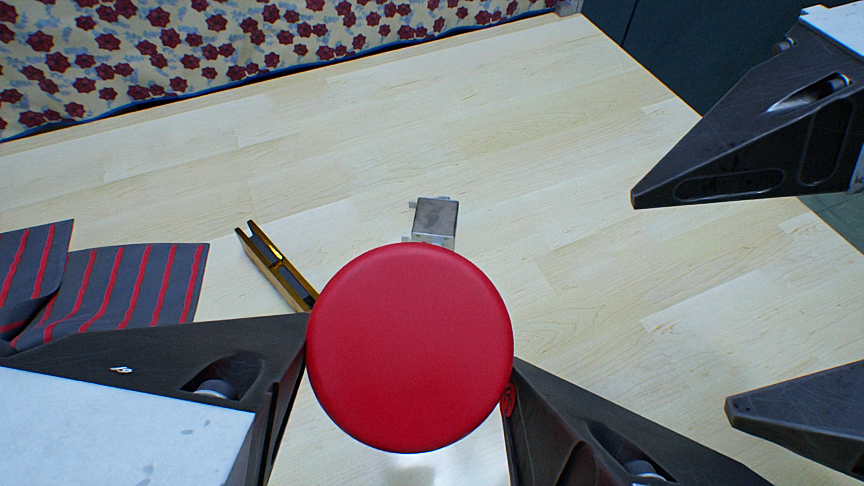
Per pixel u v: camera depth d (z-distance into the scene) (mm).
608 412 95
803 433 89
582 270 499
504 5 759
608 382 429
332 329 97
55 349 64
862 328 461
